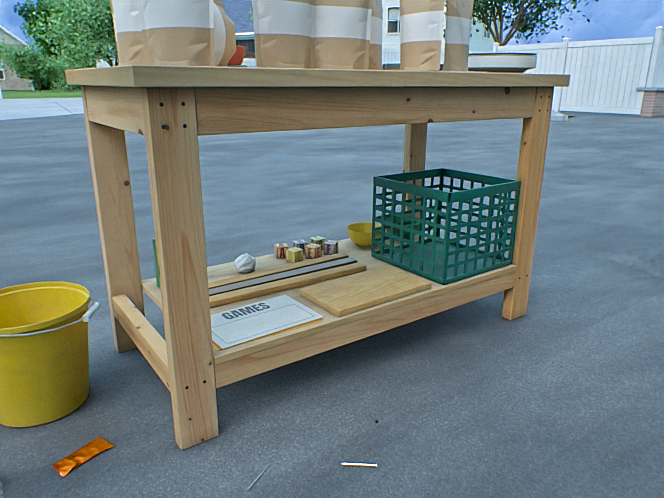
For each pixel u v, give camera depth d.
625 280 2.158
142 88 0.941
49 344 1.177
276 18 1.085
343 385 1.401
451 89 1.359
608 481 1.068
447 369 1.482
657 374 1.461
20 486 1.047
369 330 1.403
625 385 1.407
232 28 1.273
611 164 5.250
